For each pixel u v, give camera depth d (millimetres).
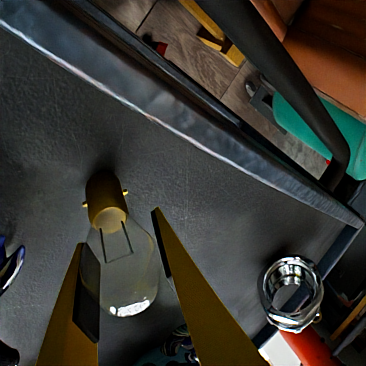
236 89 1223
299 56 583
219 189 133
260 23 132
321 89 582
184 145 109
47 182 80
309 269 193
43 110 71
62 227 89
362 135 772
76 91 76
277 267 209
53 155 78
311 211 216
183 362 143
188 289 50
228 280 182
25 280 86
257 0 507
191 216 129
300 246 238
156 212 83
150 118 76
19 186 74
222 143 96
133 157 97
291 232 209
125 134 92
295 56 593
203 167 120
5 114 64
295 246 230
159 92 74
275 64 149
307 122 203
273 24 565
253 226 168
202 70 1080
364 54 515
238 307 220
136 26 857
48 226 85
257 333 309
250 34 131
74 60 57
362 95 485
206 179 125
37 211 81
